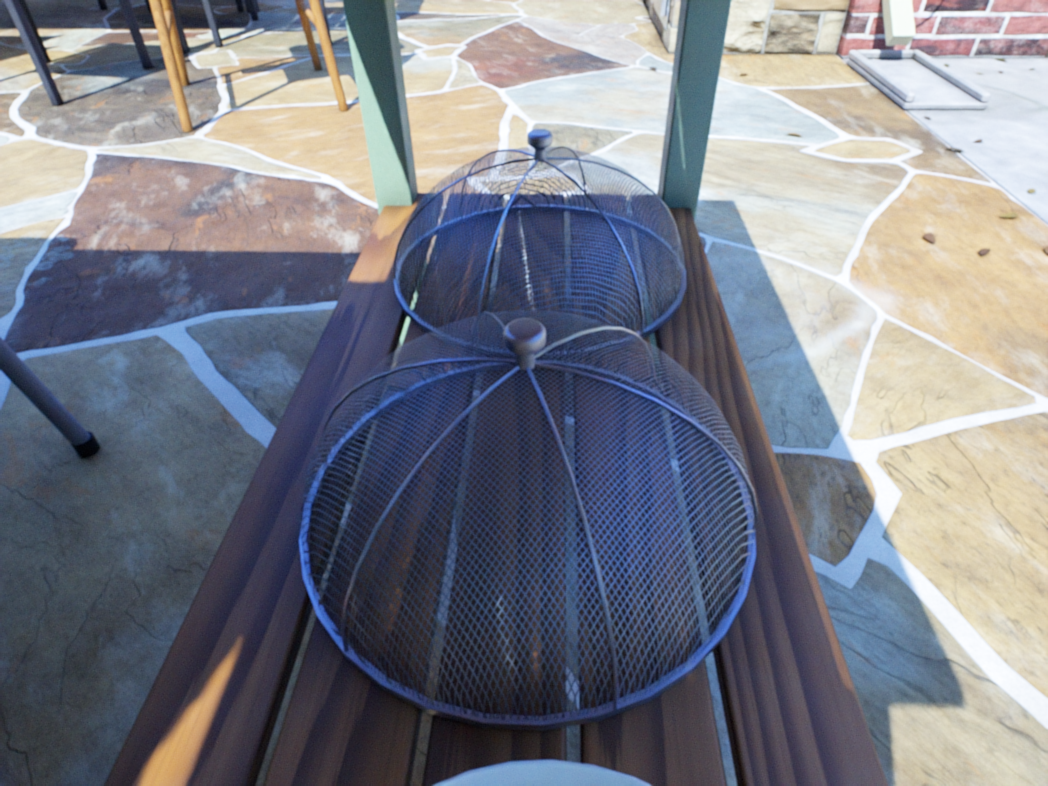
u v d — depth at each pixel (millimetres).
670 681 383
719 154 1829
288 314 1234
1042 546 819
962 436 969
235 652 407
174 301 1274
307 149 1888
